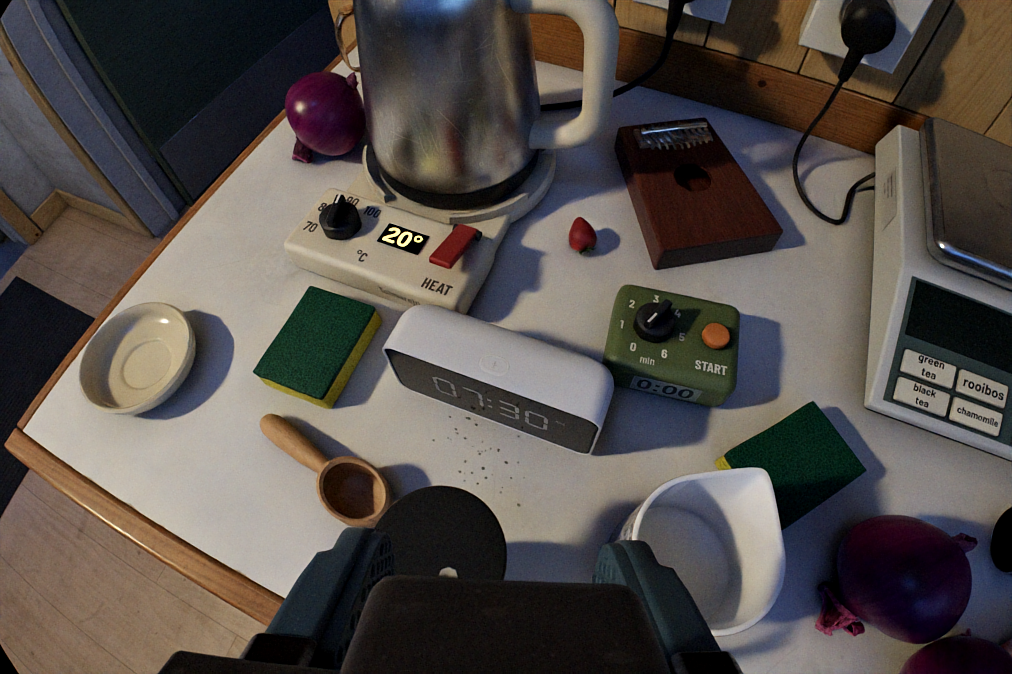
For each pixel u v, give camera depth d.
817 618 0.302
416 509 0.248
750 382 0.382
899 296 0.352
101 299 1.490
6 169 1.430
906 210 0.382
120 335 0.388
